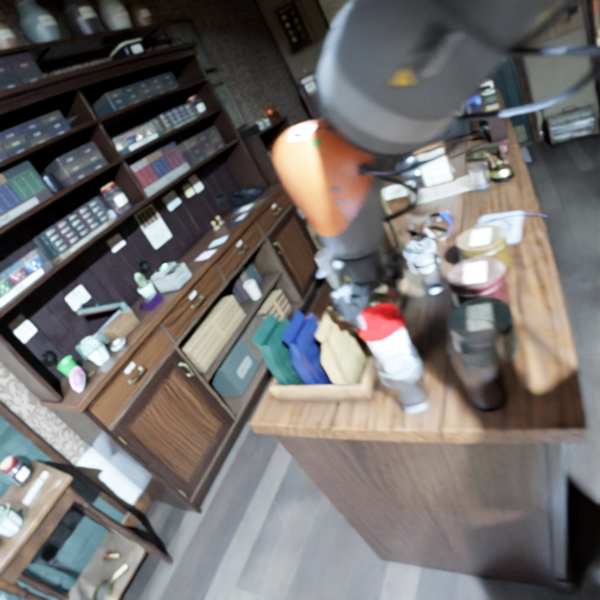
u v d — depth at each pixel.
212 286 2.176
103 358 1.642
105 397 1.540
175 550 1.716
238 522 1.713
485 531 0.872
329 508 1.580
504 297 0.782
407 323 0.905
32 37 1.660
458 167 1.560
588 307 1.769
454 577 1.142
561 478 0.633
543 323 0.706
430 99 0.276
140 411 1.683
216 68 3.055
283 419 0.832
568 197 2.623
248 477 1.922
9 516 1.168
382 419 0.711
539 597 0.986
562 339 0.654
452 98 0.279
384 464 0.813
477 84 0.277
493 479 0.709
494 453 0.653
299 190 0.475
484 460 0.677
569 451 1.289
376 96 0.282
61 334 1.782
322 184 0.450
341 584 1.287
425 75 0.259
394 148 0.337
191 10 2.908
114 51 2.084
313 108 3.992
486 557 0.981
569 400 0.556
